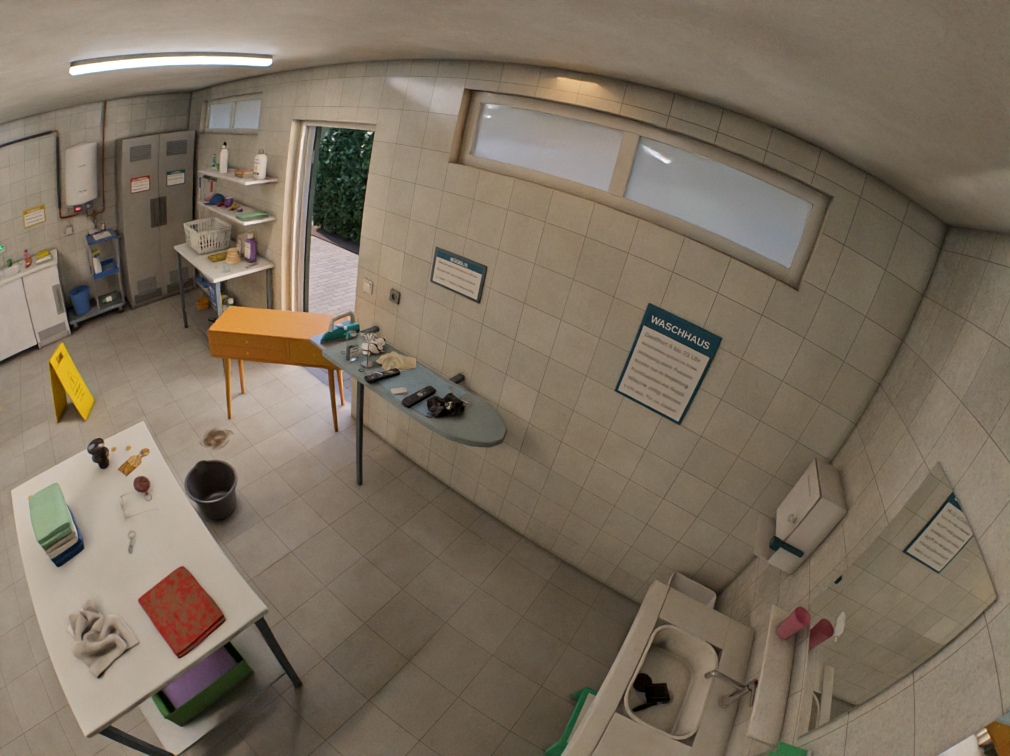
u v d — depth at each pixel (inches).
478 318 85.51
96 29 20.90
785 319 53.75
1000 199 15.00
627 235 63.40
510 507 100.21
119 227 128.93
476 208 76.47
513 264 76.73
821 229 46.78
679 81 42.57
